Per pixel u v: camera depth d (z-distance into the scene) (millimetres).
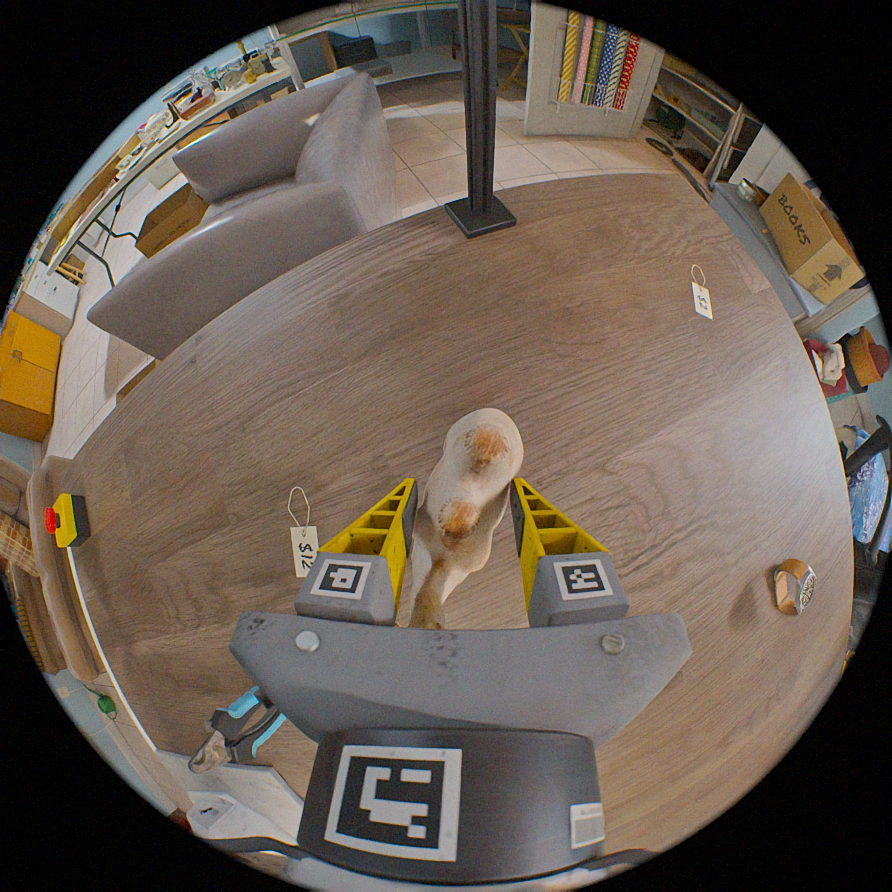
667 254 303
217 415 309
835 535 226
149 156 562
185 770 226
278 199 368
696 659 236
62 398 1293
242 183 685
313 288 322
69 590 504
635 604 254
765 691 207
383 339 306
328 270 325
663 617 67
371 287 316
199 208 1181
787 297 647
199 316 569
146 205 1549
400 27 1204
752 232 650
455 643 68
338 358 307
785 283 624
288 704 53
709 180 1171
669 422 276
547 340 295
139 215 1532
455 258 315
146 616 282
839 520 228
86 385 1258
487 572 270
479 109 170
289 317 319
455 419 290
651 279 299
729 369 278
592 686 54
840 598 204
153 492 304
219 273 466
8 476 398
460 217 310
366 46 1323
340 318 313
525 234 315
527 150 1231
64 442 1225
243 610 277
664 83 873
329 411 299
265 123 512
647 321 292
